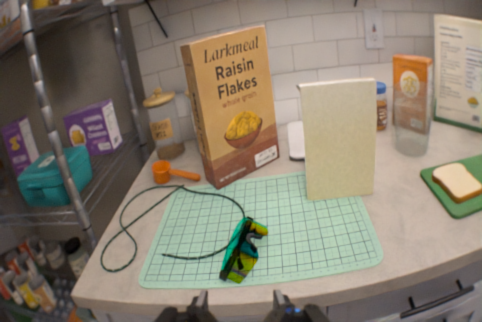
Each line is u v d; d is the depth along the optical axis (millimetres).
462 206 436
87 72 935
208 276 475
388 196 544
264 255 492
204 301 234
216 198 669
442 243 399
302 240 502
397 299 450
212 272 481
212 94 624
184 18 838
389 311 464
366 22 784
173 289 464
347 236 482
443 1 709
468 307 456
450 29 617
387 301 452
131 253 559
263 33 651
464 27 577
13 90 979
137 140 974
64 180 557
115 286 484
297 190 632
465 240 381
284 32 833
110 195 1140
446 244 393
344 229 499
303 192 621
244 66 648
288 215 568
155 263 521
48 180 589
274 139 747
